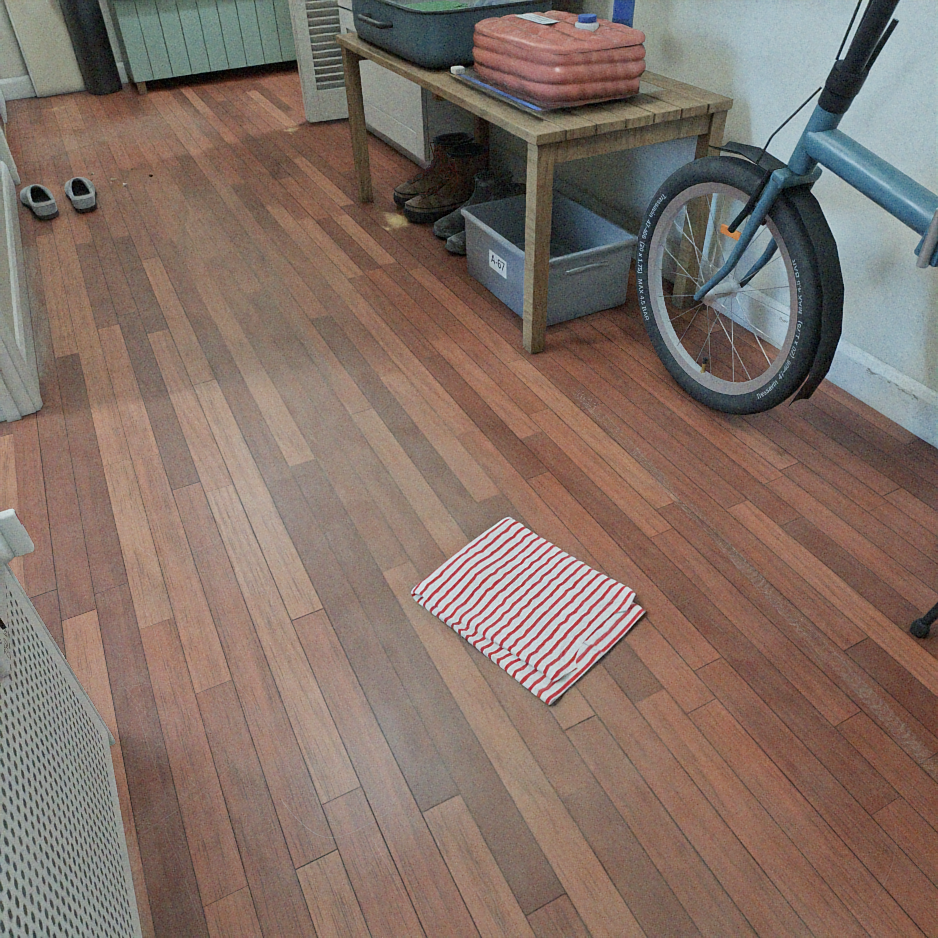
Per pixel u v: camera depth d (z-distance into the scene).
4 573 0.591
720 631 1.164
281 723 1.061
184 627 1.195
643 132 1.585
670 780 0.984
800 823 0.935
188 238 2.362
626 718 1.054
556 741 1.030
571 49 1.483
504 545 1.298
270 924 0.863
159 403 1.672
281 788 0.988
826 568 1.255
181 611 1.220
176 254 2.273
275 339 1.871
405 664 1.132
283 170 2.821
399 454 1.514
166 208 2.562
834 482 1.418
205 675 1.125
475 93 1.697
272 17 3.809
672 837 0.927
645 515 1.363
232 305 2.013
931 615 1.126
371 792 0.982
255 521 1.376
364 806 0.968
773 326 1.774
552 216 2.148
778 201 1.259
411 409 1.630
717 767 0.995
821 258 1.229
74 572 1.290
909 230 1.409
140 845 0.935
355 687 1.104
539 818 0.950
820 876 0.887
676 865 0.902
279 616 1.208
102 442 1.569
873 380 1.572
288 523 1.370
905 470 1.439
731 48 1.642
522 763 1.007
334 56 3.140
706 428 1.554
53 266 2.235
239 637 1.178
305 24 3.014
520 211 2.099
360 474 1.470
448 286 2.064
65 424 1.621
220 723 1.063
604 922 0.856
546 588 1.223
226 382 1.729
